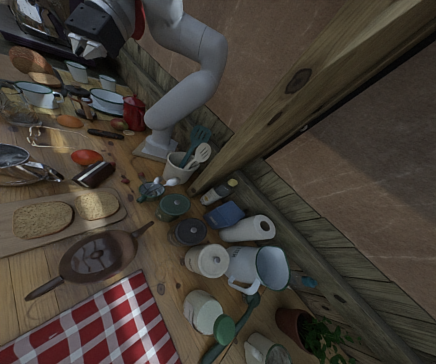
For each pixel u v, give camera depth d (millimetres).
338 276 370
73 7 913
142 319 299
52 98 536
